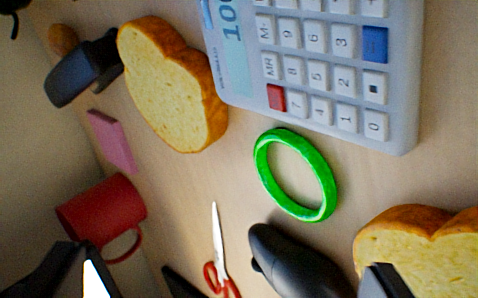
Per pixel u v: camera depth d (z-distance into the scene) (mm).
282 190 367
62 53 517
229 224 477
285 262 357
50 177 696
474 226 217
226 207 462
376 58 218
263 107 301
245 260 492
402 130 232
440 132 231
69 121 697
